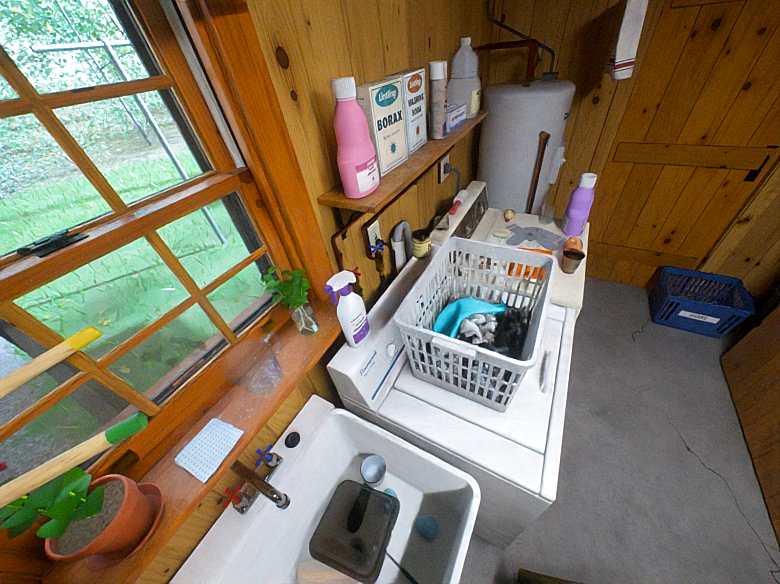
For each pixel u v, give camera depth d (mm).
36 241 445
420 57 1132
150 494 557
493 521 1041
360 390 844
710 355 1888
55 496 403
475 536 1328
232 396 705
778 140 1555
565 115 1553
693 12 1427
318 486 957
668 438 1553
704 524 1288
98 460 551
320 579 850
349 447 1083
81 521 462
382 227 1192
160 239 548
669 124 1711
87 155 471
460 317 916
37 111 416
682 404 1677
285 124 658
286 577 892
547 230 1539
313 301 928
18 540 470
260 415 662
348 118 682
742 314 1791
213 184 603
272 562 826
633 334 2062
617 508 1356
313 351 785
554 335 1028
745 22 1377
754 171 1666
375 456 1018
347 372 808
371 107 770
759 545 1224
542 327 692
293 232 765
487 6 1596
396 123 884
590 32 1608
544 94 1441
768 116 1520
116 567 484
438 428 830
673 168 1825
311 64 702
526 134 1563
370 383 881
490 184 1836
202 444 606
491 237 1536
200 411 683
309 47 685
